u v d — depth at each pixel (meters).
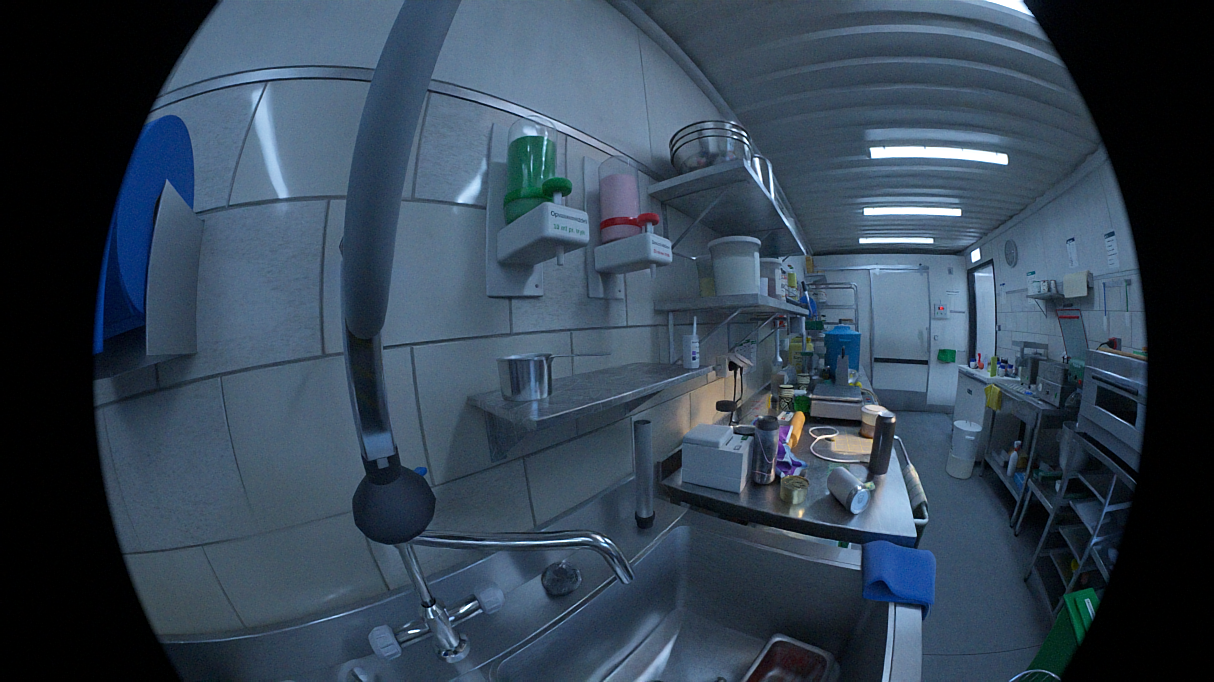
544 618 0.390
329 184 0.232
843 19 0.464
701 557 0.619
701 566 0.621
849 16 0.434
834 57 0.693
